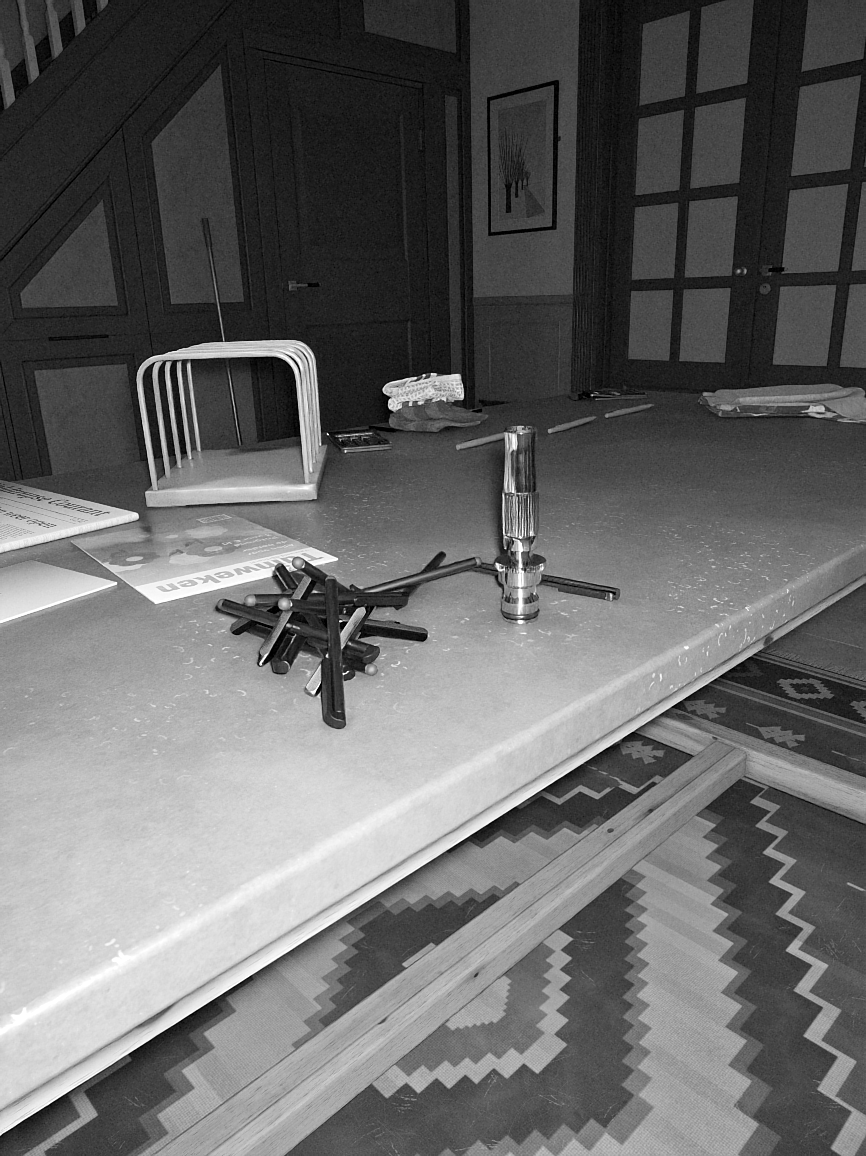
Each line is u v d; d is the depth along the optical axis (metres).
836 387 1.407
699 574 0.602
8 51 3.987
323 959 1.287
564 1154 0.985
